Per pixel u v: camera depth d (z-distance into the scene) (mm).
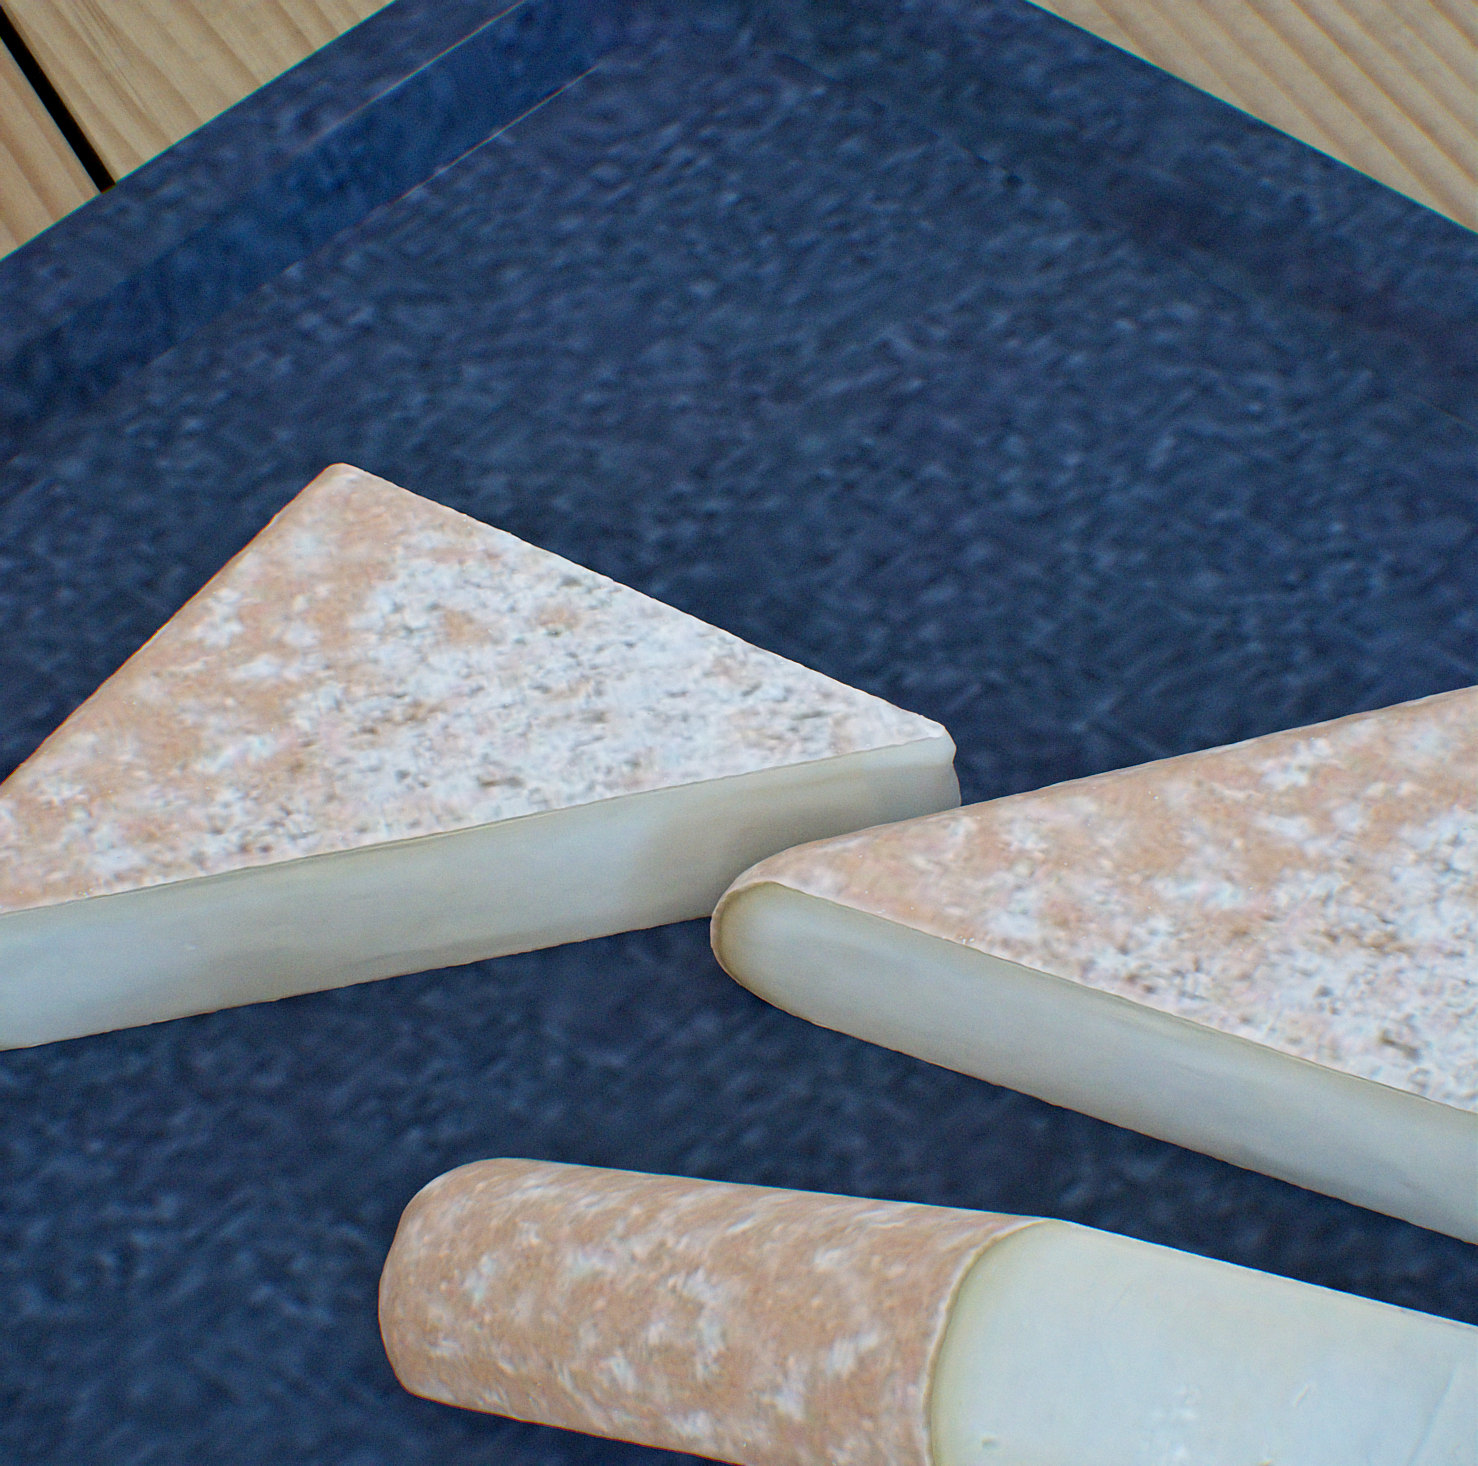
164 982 449
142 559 498
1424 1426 401
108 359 512
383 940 450
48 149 542
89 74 550
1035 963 416
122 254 510
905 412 505
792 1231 379
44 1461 428
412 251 526
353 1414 429
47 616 494
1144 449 500
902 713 436
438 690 440
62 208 535
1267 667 480
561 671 440
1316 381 505
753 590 490
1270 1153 432
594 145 535
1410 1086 405
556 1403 401
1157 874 421
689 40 545
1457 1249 433
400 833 430
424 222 529
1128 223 518
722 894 458
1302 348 508
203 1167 448
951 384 507
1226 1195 439
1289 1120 422
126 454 508
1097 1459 366
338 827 431
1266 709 476
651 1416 387
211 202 515
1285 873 421
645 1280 390
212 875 429
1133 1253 371
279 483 504
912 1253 363
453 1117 450
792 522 496
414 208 530
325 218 525
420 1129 449
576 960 461
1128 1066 427
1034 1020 427
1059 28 524
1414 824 423
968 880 422
